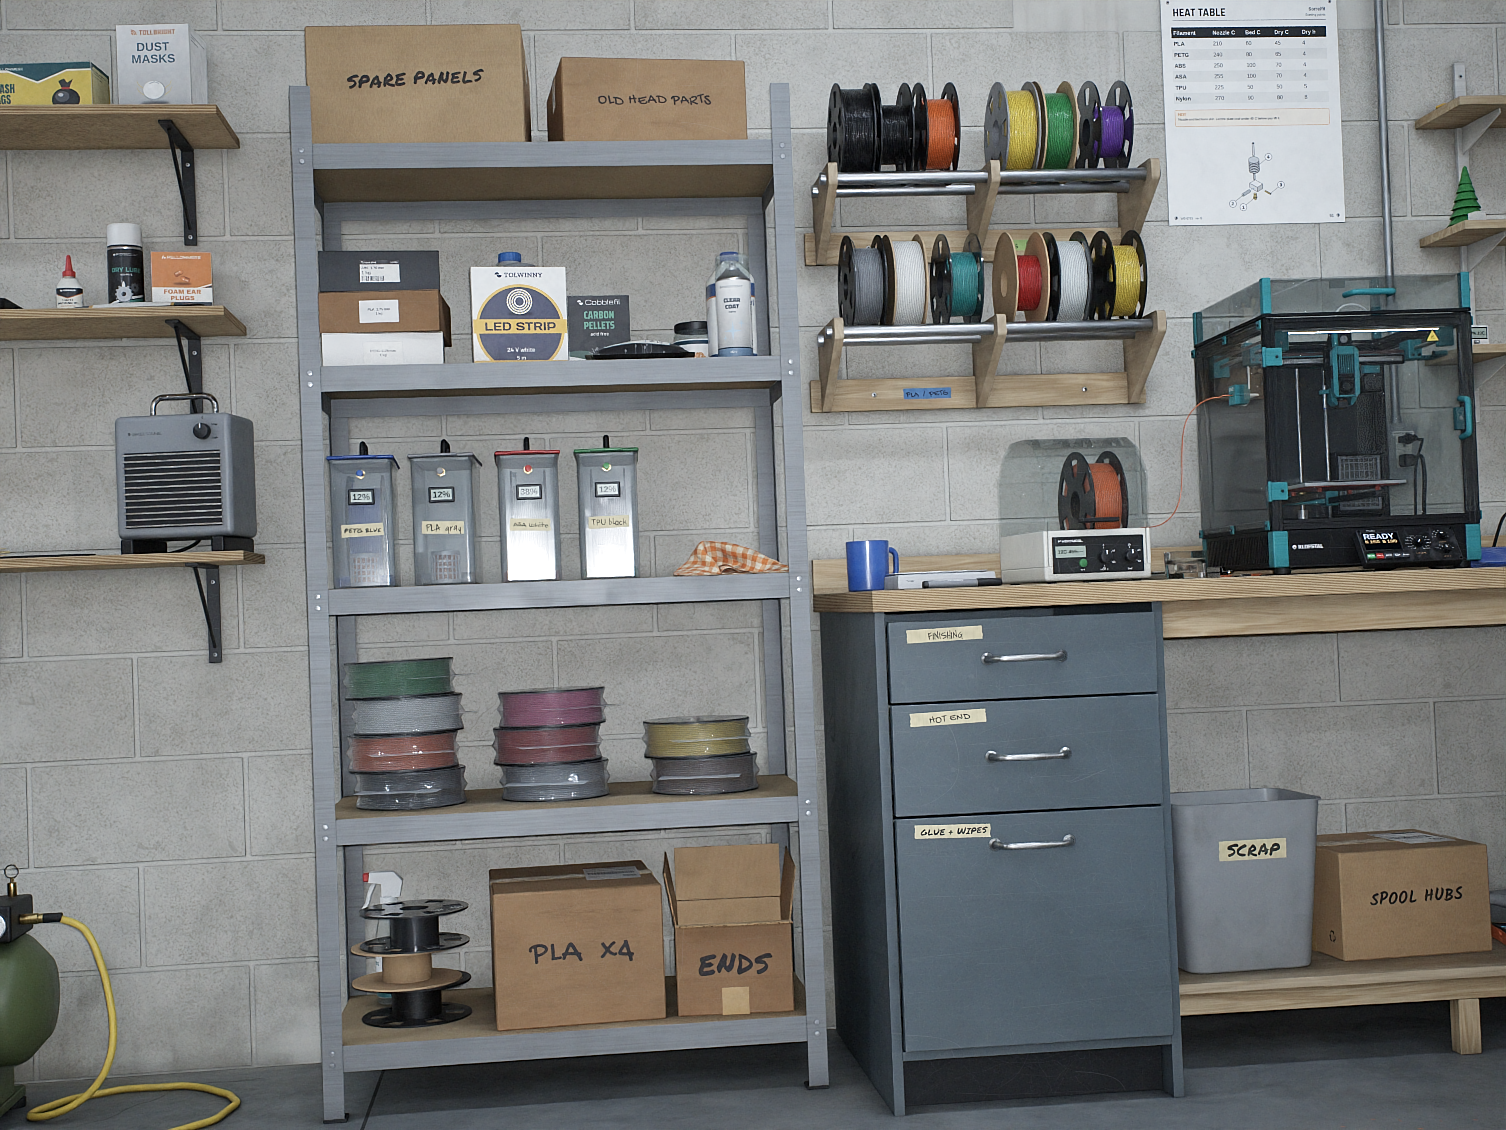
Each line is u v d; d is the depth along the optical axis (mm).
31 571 3581
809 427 3794
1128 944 3148
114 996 3613
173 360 3656
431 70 3320
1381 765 3906
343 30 3310
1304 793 3502
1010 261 3657
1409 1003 3812
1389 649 3913
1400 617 3252
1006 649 3138
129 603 3635
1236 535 3514
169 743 3637
